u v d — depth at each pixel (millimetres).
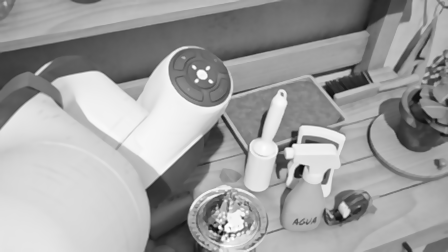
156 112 543
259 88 1278
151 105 580
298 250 1044
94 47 1125
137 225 317
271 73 1330
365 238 1073
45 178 264
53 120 372
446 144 1226
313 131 1043
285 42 1332
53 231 237
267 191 1134
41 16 837
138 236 318
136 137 540
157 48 1191
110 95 553
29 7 850
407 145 1198
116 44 1141
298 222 1047
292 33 1320
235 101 1249
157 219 1062
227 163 1177
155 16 864
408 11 1430
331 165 949
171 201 1080
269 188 1139
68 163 291
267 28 1277
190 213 968
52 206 248
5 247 224
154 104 557
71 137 342
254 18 1239
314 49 1330
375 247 1065
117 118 544
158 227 1053
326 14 1320
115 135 538
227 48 1271
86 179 286
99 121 537
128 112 553
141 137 541
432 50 1592
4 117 376
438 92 1114
